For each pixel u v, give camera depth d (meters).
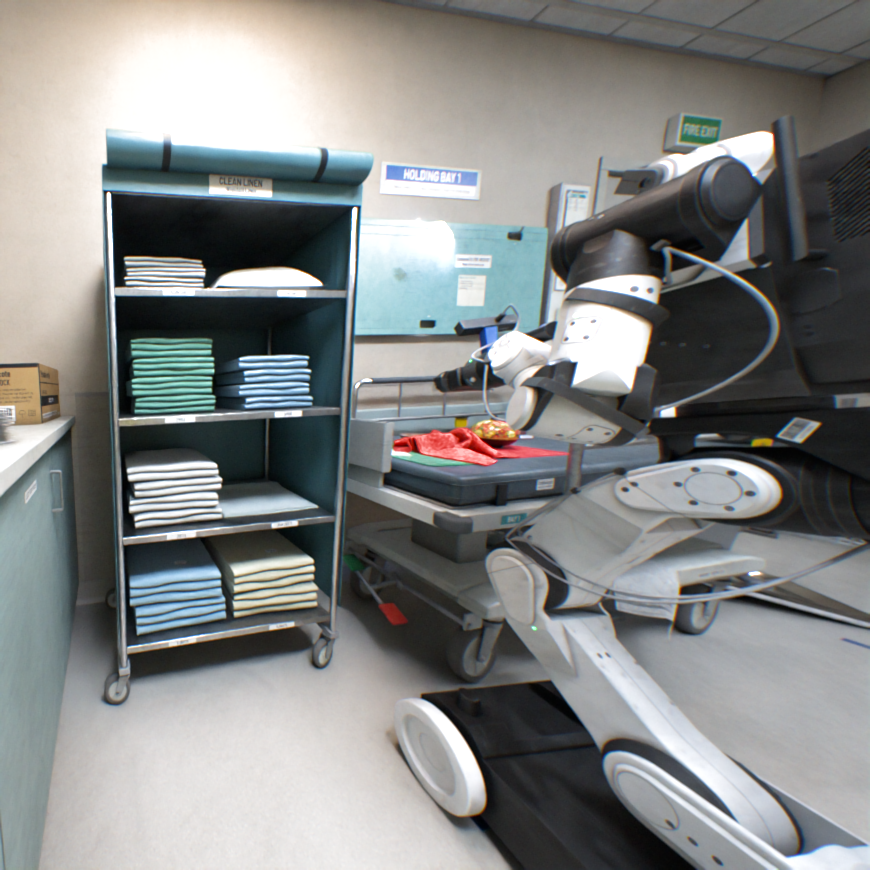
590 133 1.707
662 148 1.794
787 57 1.788
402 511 0.973
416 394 1.718
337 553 1.077
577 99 1.671
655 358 0.517
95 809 0.776
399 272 1.579
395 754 0.868
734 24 1.606
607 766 0.592
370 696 1.031
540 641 0.694
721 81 1.806
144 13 1.304
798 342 0.411
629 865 0.545
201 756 0.880
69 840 0.724
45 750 0.706
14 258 1.330
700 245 0.424
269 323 1.349
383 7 1.455
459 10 1.496
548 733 0.731
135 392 0.993
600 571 0.629
